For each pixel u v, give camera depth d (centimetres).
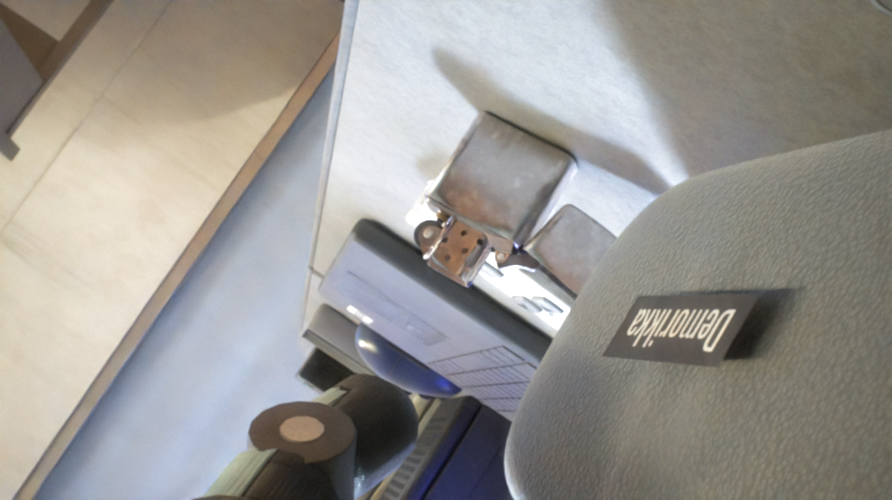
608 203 42.1
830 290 19.9
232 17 250.1
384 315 88.8
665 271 26.5
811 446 17.8
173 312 243.8
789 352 19.9
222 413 242.0
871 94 25.3
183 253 242.4
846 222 20.7
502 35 34.4
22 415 232.5
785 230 22.5
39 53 221.4
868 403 17.2
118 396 239.9
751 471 18.9
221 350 243.9
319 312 120.9
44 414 233.1
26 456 231.5
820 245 21.0
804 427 18.3
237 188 245.8
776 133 29.7
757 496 18.3
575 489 24.7
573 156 39.9
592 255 38.3
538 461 27.0
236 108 247.3
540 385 29.7
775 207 23.4
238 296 246.0
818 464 17.4
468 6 33.9
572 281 38.1
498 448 109.8
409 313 80.5
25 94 214.3
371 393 28.8
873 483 16.1
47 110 242.2
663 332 23.3
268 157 248.4
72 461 236.8
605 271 30.3
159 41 247.3
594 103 34.9
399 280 71.2
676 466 20.8
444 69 39.7
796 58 25.9
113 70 245.2
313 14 252.4
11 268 236.5
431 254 39.5
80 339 236.2
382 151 54.1
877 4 17.4
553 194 39.5
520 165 39.9
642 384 24.3
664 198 29.9
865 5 22.6
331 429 27.3
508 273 50.7
